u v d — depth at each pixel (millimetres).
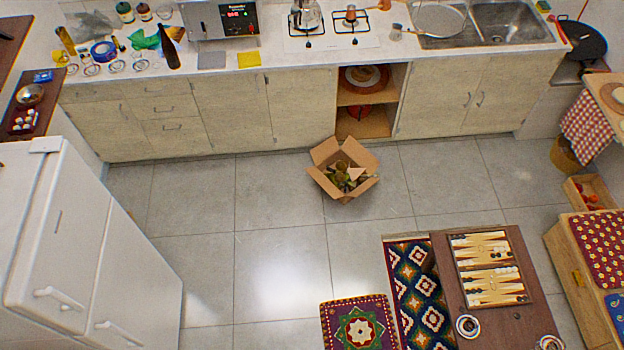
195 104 2554
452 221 2758
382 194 2882
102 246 1541
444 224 2747
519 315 1997
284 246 2684
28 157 1304
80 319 1335
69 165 1348
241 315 2448
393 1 2642
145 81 2364
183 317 2446
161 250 2683
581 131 2552
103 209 1564
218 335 2387
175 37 2483
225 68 2330
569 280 2377
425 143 3116
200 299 2504
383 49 2392
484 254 2173
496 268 2123
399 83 2676
